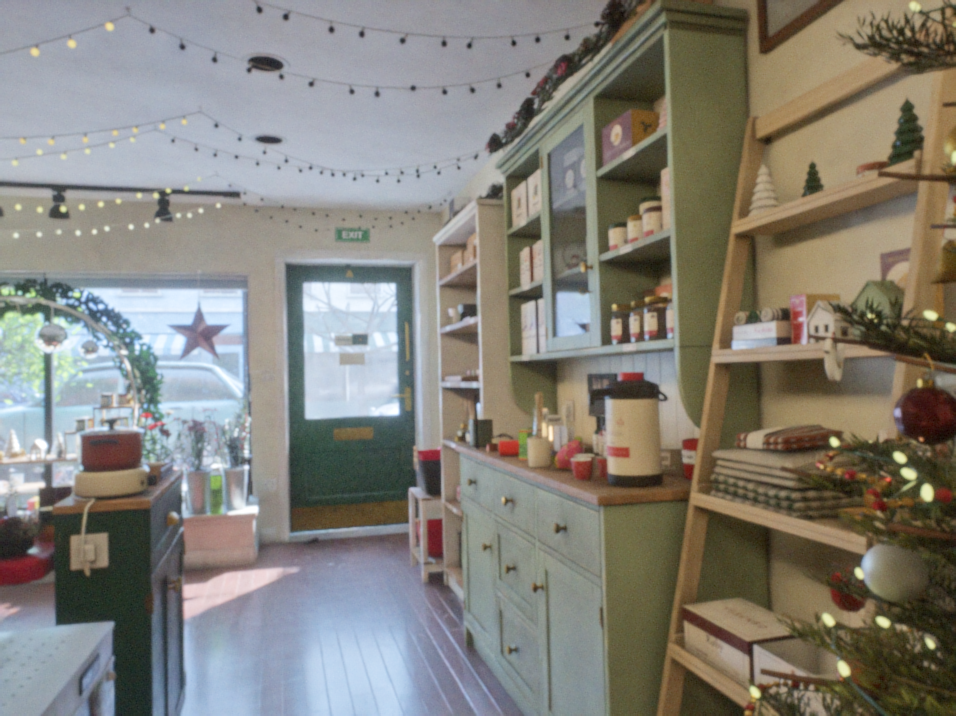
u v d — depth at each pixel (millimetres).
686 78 1815
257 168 4198
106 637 1042
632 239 2052
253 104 3231
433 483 4043
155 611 1855
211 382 9149
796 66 1705
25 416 8477
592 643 1783
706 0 1983
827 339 689
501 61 2855
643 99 2267
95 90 3034
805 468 1405
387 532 5246
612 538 1699
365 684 2649
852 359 1553
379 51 2741
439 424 5381
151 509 1822
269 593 3822
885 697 511
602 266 2225
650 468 1796
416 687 2612
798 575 1727
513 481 2347
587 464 1937
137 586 1794
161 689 1970
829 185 1610
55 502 2084
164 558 2010
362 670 2777
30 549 1760
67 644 991
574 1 2411
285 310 5270
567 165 2639
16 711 789
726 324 1737
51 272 4748
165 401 8978
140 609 1794
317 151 3916
